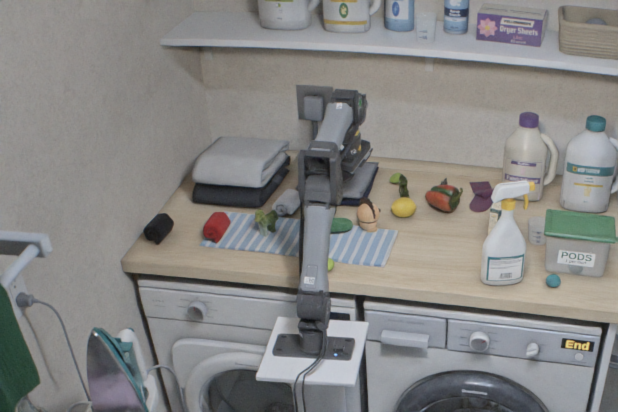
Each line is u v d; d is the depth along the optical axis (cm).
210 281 208.3
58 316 161.1
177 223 215.8
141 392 164.8
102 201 189.0
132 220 206.2
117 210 197.2
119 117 189.8
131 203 204.1
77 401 190.5
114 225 197.0
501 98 228.8
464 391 213.7
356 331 196.4
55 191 167.7
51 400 178.4
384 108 235.7
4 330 93.1
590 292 198.9
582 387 213.8
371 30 207.0
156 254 204.6
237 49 227.3
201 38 201.6
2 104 142.7
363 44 198.6
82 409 193.4
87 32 167.4
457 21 203.8
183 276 203.5
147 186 211.5
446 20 204.7
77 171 175.3
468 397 216.2
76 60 165.5
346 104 180.4
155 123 209.6
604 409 278.4
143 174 208.0
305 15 203.9
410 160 245.7
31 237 98.4
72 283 181.1
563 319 202.0
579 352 205.3
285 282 200.7
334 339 192.4
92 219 185.7
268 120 242.8
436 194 218.9
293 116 240.9
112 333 204.2
